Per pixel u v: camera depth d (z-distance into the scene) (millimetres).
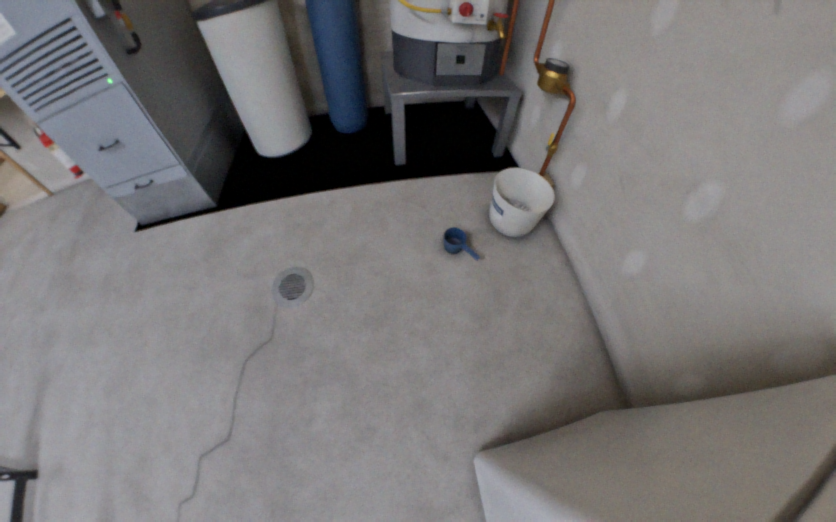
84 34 441
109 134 737
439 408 829
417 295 1027
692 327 556
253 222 1193
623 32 565
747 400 293
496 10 836
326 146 1472
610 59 648
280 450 738
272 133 1284
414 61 1024
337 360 899
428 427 798
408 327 965
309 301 1005
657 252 658
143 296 981
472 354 919
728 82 355
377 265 1088
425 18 846
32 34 355
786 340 320
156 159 912
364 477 714
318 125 1588
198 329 925
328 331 949
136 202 1060
